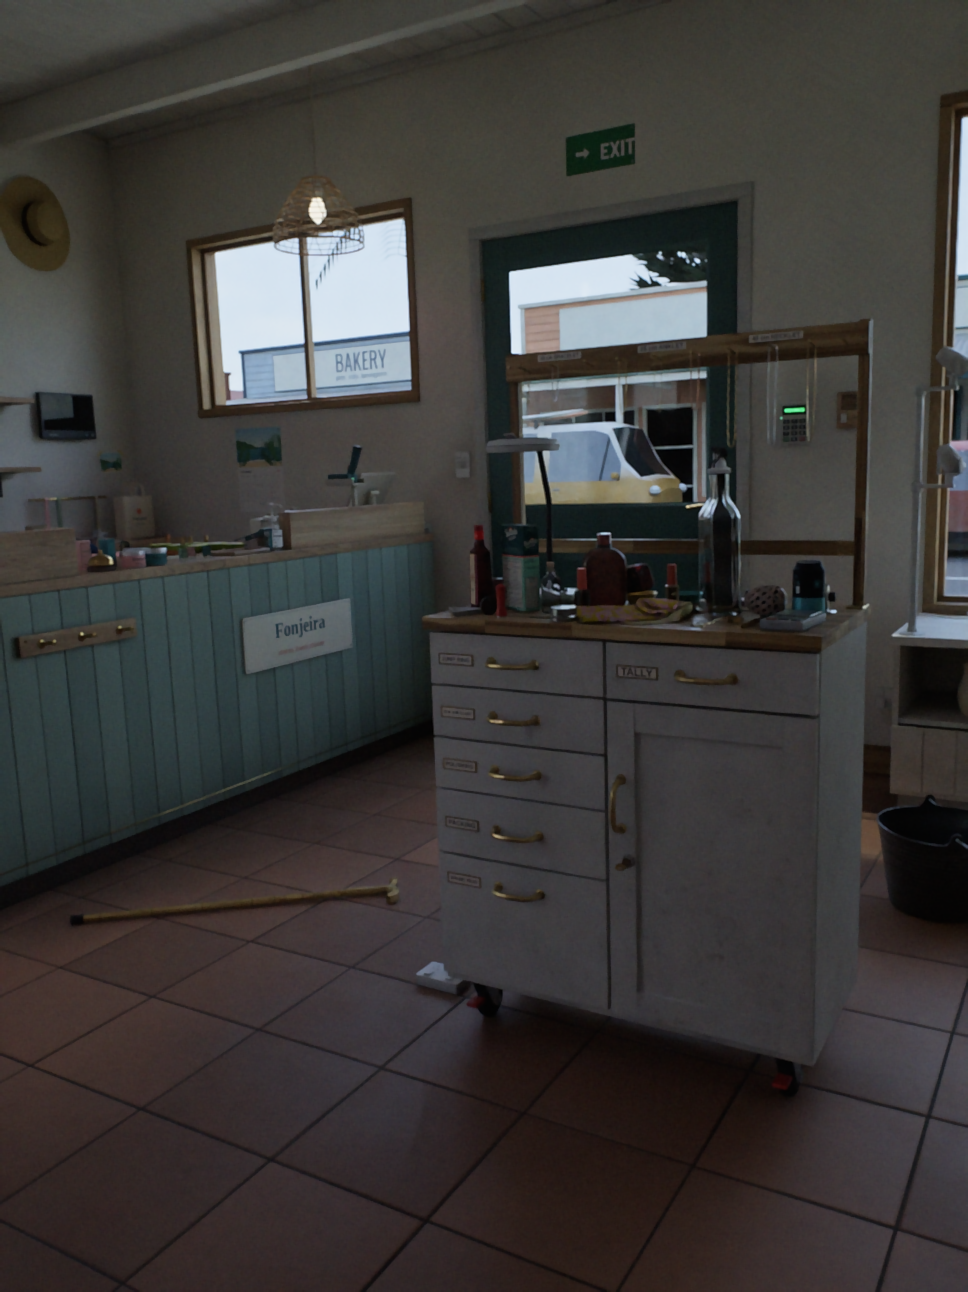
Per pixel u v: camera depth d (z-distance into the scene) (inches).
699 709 74.78
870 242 149.27
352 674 171.38
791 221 154.13
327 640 164.86
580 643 78.67
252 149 200.82
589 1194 69.48
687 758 76.15
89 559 130.51
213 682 144.90
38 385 208.31
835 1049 85.62
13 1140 77.27
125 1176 72.84
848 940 83.86
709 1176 70.84
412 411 192.04
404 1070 84.66
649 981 80.61
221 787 147.34
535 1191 69.94
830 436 156.12
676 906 78.46
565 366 90.68
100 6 157.04
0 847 118.14
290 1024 92.36
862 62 146.18
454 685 85.59
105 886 125.59
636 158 164.13
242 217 204.57
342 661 168.99
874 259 149.35
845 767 79.23
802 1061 75.84
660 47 159.63
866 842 131.56
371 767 172.76
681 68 158.56
